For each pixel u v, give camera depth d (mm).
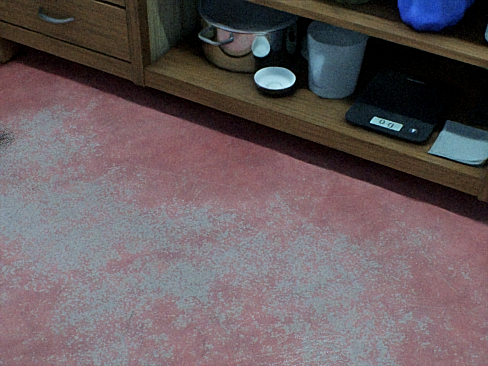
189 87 1822
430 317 1518
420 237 1669
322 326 1498
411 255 1632
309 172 1809
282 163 1829
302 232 1673
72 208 1712
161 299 1538
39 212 1701
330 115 1746
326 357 1448
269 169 1814
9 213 1698
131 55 1839
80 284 1561
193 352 1451
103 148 1856
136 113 1953
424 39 1504
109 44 1855
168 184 1772
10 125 1911
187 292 1551
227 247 1638
